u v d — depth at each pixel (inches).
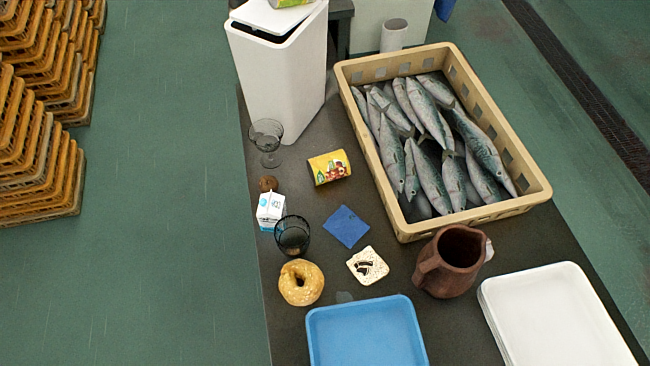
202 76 100.31
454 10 114.61
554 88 97.66
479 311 35.71
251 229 77.38
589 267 37.89
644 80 99.06
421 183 41.46
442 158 42.32
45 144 70.54
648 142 88.57
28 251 75.06
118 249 75.22
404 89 48.71
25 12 72.71
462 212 36.41
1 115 63.33
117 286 71.39
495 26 110.64
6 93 62.27
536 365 32.15
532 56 103.95
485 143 41.65
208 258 74.20
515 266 37.97
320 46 40.39
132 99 96.11
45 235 76.83
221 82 99.13
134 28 110.66
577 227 77.39
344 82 45.48
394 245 39.17
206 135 90.03
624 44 106.39
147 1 117.40
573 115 92.92
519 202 36.95
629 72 100.61
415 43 98.95
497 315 34.28
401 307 35.50
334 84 51.18
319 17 37.21
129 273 72.68
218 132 90.49
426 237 39.19
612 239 76.01
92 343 66.21
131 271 72.89
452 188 41.36
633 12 113.85
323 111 48.69
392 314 35.52
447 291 33.39
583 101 95.36
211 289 71.05
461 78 47.67
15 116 63.42
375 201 41.85
